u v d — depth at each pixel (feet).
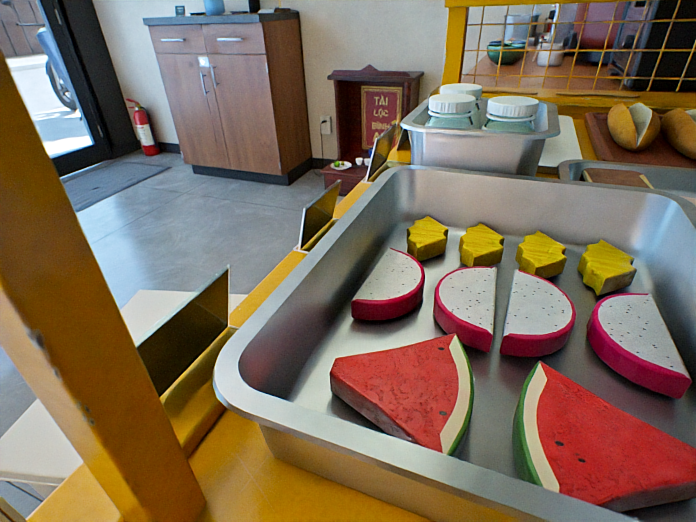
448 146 1.379
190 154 9.645
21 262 0.328
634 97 2.526
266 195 8.898
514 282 1.023
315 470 0.664
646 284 1.100
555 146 2.054
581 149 2.122
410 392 0.735
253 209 8.296
